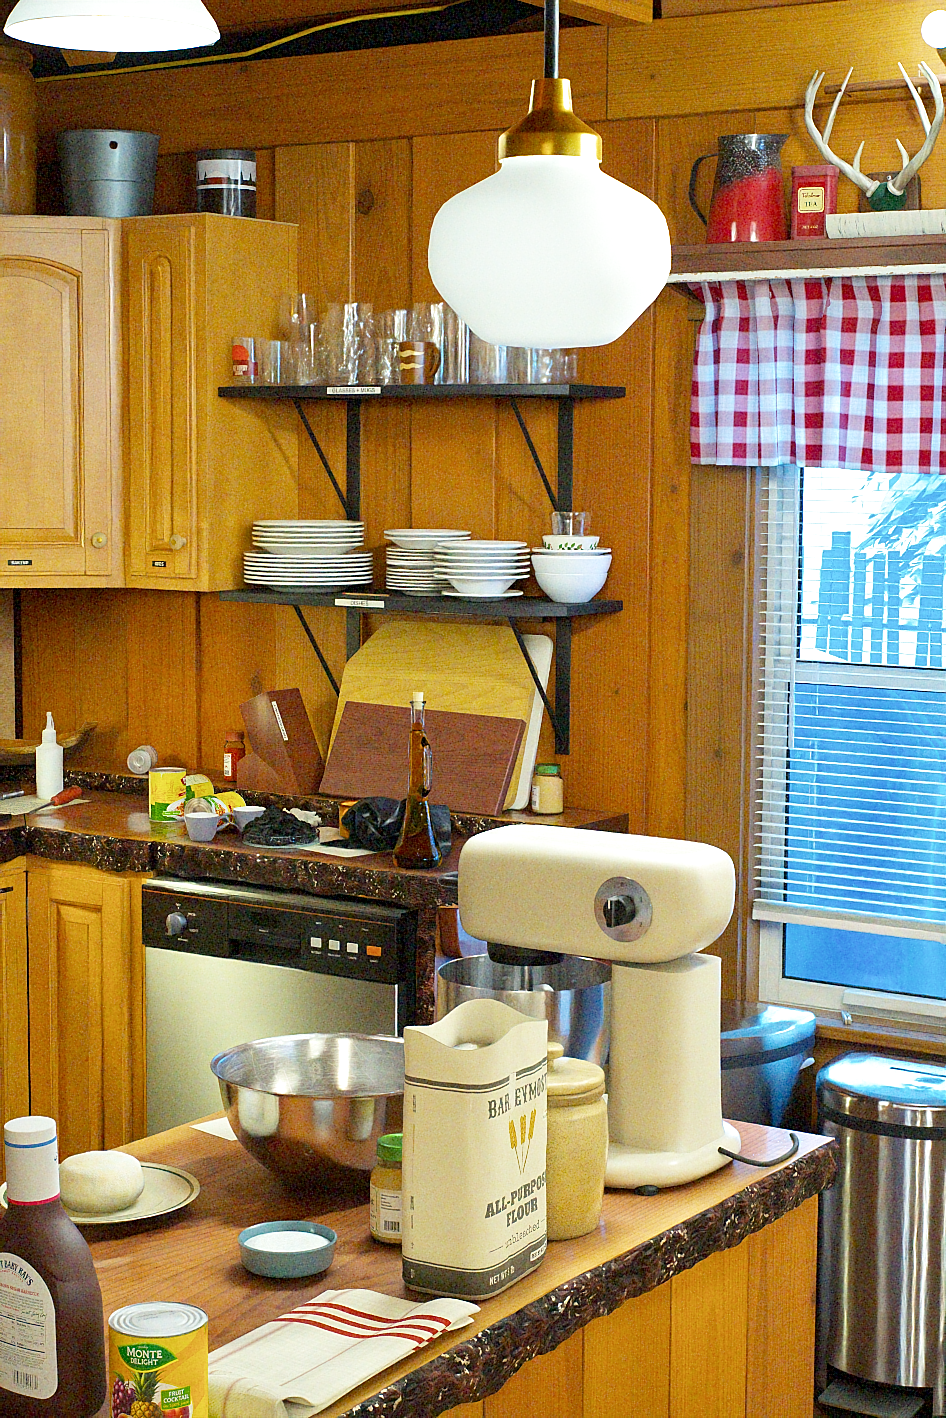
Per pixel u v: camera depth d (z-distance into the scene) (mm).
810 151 4468
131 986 4736
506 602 4664
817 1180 2671
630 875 2521
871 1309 4164
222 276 4910
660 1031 2526
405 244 4981
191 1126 2737
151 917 4631
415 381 4657
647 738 4758
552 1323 2215
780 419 4483
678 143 4616
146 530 4988
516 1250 2221
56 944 4824
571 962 2758
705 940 2540
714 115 4569
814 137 4363
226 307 4928
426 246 4931
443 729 4862
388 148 4983
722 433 4481
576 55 4666
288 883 4485
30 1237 1884
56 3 3264
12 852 4805
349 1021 4398
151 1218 2415
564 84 2588
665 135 4629
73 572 5018
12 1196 1892
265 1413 1883
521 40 4730
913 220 4192
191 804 4741
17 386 4950
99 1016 4775
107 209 5057
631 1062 2547
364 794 4900
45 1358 1883
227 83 5136
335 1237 2266
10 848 4799
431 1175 2183
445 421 4944
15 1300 1891
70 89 5378
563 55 4681
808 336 4392
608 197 2518
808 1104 4490
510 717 4818
